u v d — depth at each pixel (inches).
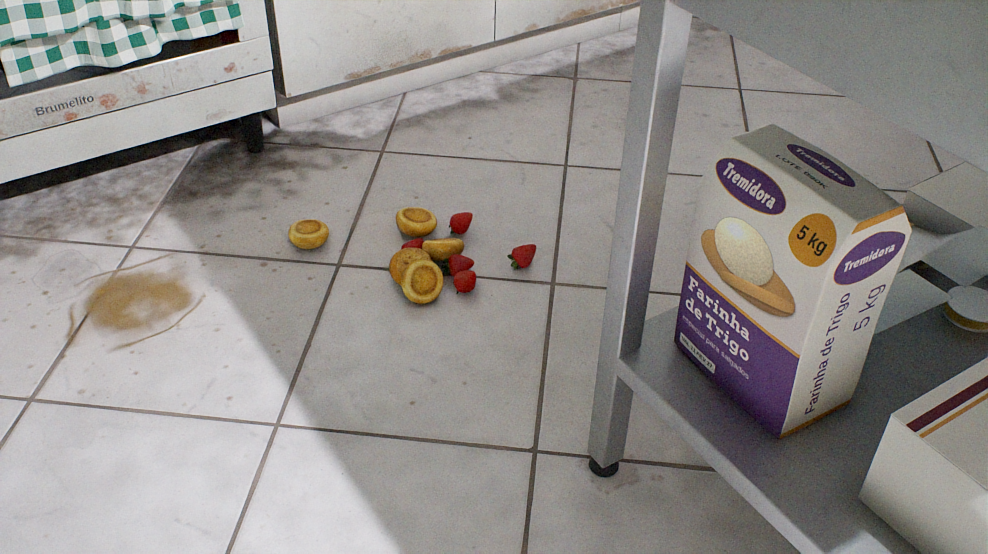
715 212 41.82
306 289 65.89
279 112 81.22
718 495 52.84
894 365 47.33
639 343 47.85
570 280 66.97
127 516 51.31
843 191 38.08
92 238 70.02
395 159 78.67
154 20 65.87
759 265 40.30
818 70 31.37
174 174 76.59
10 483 52.90
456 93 87.29
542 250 69.56
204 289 65.76
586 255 69.16
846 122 84.12
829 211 37.42
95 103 67.26
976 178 56.20
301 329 62.78
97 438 55.45
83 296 65.05
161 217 72.11
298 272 67.29
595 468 53.60
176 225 71.36
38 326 62.70
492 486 53.13
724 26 34.29
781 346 40.79
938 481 36.88
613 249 44.58
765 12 32.45
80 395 58.03
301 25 75.26
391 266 65.93
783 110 85.61
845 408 45.08
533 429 56.37
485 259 68.67
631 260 43.70
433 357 60.91
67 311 63.86
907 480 38.25
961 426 37.34
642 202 41.74
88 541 50.08
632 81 39.21
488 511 51.84
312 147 79.93
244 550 49.77
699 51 94.36
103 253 68.68
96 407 57.30
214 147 79.75
